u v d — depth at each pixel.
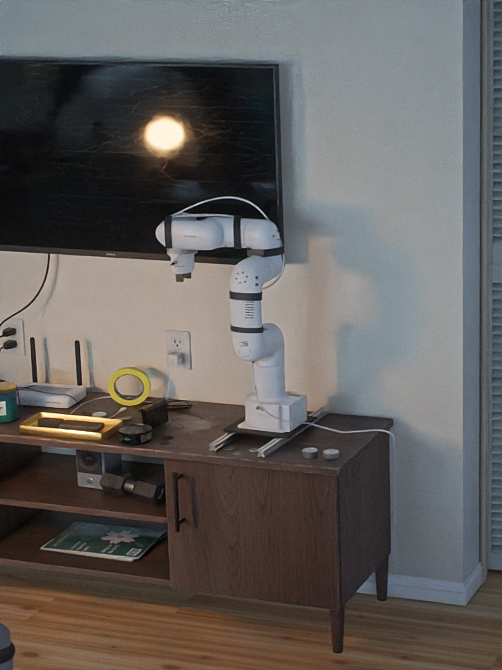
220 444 4.587
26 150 4.899
